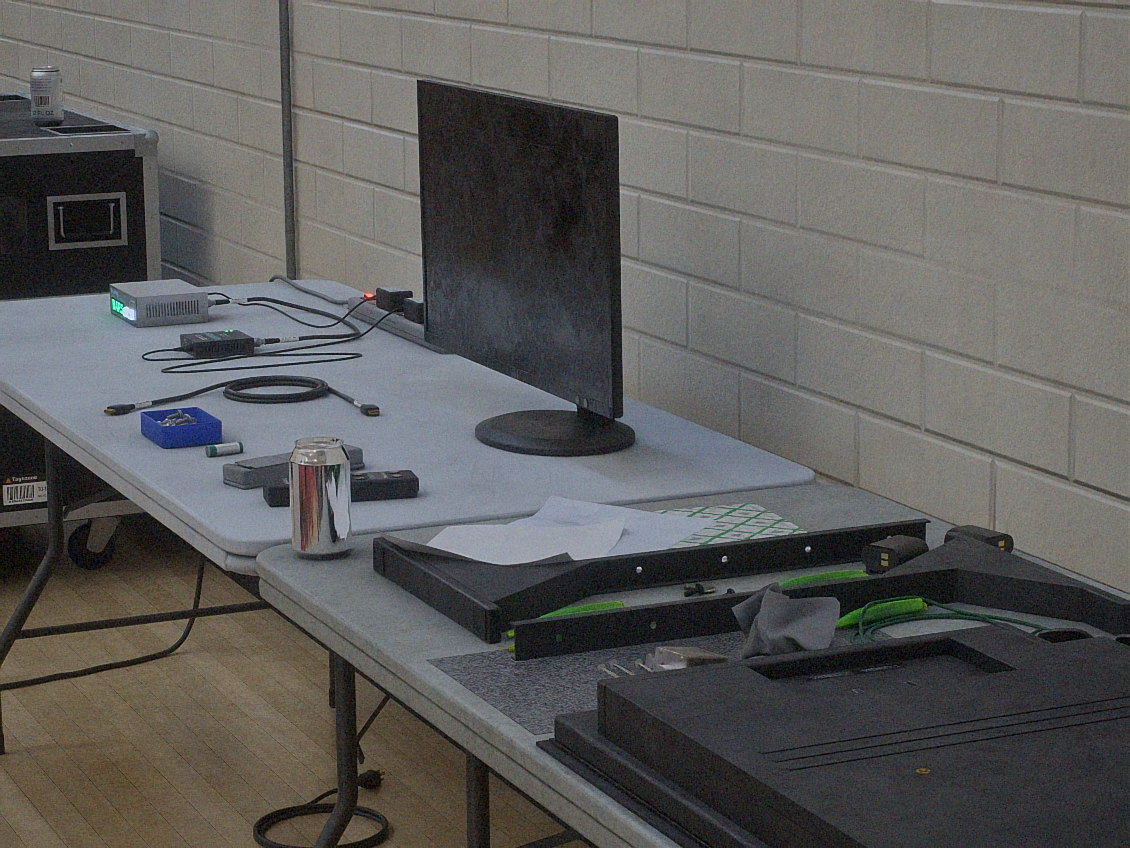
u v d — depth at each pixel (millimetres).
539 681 2606
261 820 4391
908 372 3337
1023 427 3122
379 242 4939
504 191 3607
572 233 3427
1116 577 2985
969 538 2978
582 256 3407
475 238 3713
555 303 3495
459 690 2583
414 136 4738
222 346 4299
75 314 4700
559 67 4173
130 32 6270
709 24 3722
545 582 2827
